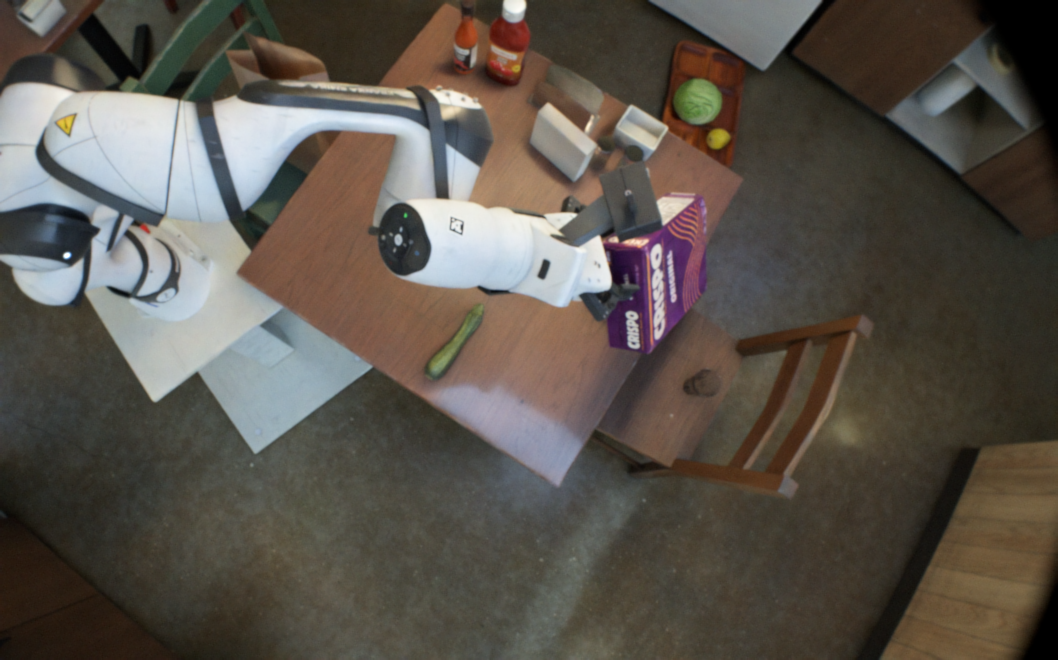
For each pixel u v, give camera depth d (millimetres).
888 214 1927
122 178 461
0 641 1120
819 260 1897
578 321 1092
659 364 1382
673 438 1355
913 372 1838
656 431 1357
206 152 478
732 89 1971
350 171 1137
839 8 1649
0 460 1782
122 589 1724
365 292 1099
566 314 1094
